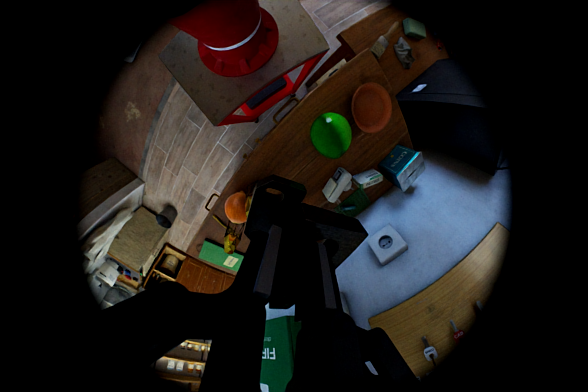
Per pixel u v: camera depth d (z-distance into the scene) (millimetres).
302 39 210
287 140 300
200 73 223
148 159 957
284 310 438
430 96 217
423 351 111
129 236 886
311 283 52
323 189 376
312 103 258
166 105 748
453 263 172
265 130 1038
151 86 611
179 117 837
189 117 860
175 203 1293
